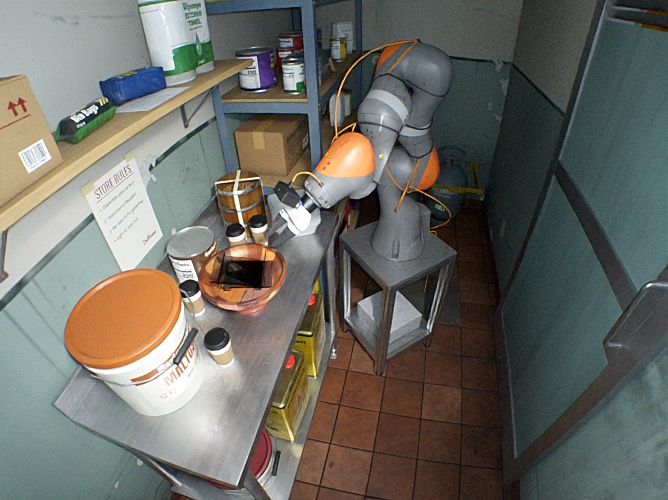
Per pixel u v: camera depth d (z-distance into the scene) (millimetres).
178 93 782
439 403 1678
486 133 2506
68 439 781
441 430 1570
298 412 1358
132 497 1038
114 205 897
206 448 724
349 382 1801
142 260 1046
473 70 2239
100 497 890
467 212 2923
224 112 1293
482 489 1339
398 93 886
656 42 693
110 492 933
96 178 820
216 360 854
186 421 772
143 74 748
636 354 688
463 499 1317
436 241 1558
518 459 1245
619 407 760
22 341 651
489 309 2117
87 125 583
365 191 931
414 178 1250
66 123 547
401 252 1448
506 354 1681
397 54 926
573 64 1212
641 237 738
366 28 2235
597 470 787
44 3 583
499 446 1476
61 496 752
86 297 728
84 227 804
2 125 402
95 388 831
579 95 1104
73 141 569
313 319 1438
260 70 1257
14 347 632
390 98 879
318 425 1628
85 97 736
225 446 728
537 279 1435
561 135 1254
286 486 1239
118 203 911
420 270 1422
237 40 1389
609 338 750
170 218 1163
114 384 666
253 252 1083
